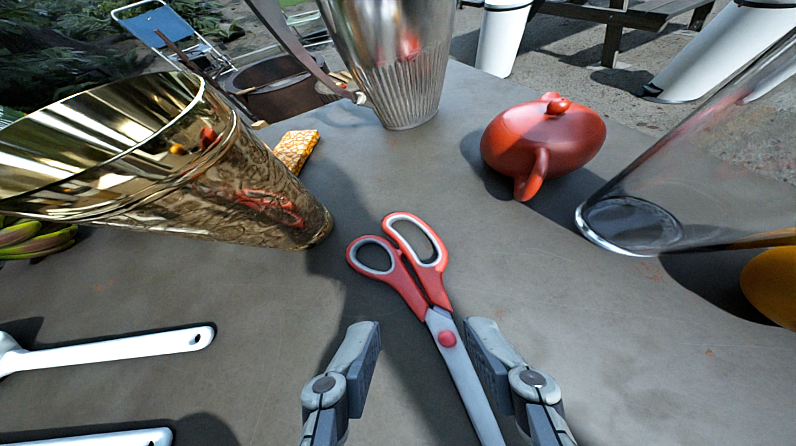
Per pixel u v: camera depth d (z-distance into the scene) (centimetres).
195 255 21.0
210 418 13.6
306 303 16.8
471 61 215.3
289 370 14.5
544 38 219.9
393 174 23.2
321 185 23.9
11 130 8.9
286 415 13.2
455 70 33.9
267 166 11.1
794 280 10.3
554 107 15.1
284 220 13.5
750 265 12.2
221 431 13.2
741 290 13.3
